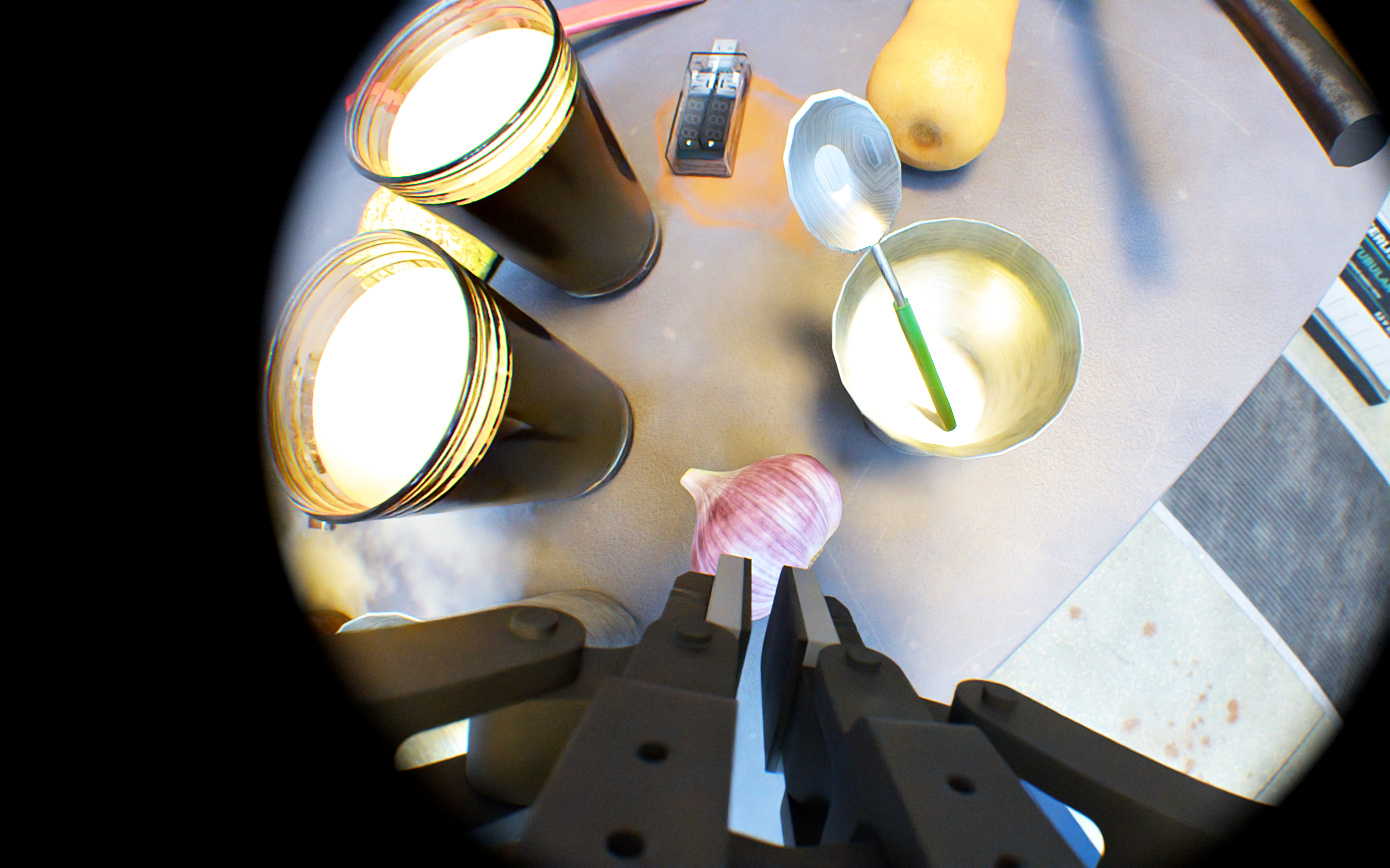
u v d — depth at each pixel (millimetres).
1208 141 242
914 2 213
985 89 189
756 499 157
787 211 234
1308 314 223
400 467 118
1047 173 237
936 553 202
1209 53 255
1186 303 223
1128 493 206
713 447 211
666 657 58
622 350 221
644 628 196
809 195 124
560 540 204
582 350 221
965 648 194
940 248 154
